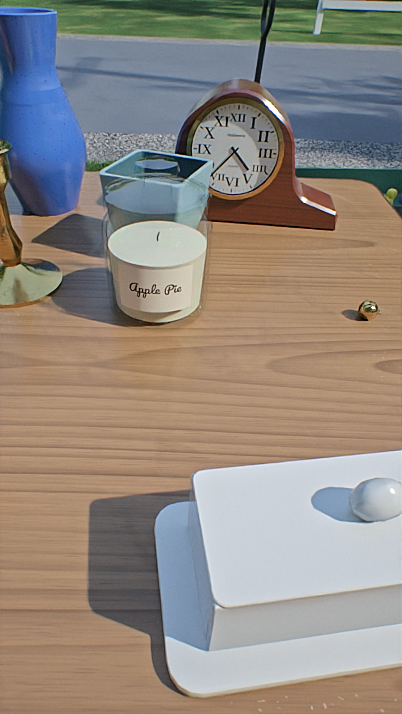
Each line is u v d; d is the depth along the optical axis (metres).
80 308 0.424
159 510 0.272
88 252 0.504
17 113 0.490
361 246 0.536
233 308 0.432
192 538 0.236
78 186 0.567
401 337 0.407
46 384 0.349
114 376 0.357
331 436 0.319
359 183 0.691
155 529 0.255
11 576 0.241
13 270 0.433
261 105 0.479
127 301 0.386
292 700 0.204
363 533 0.202
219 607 0.179
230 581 0.185
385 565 0.191
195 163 0.483
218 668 0.206
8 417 0.323
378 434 0.322
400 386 0.359
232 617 0.185
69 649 0.216
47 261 0.478
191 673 0.204
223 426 0.323
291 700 0.204
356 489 0.200
